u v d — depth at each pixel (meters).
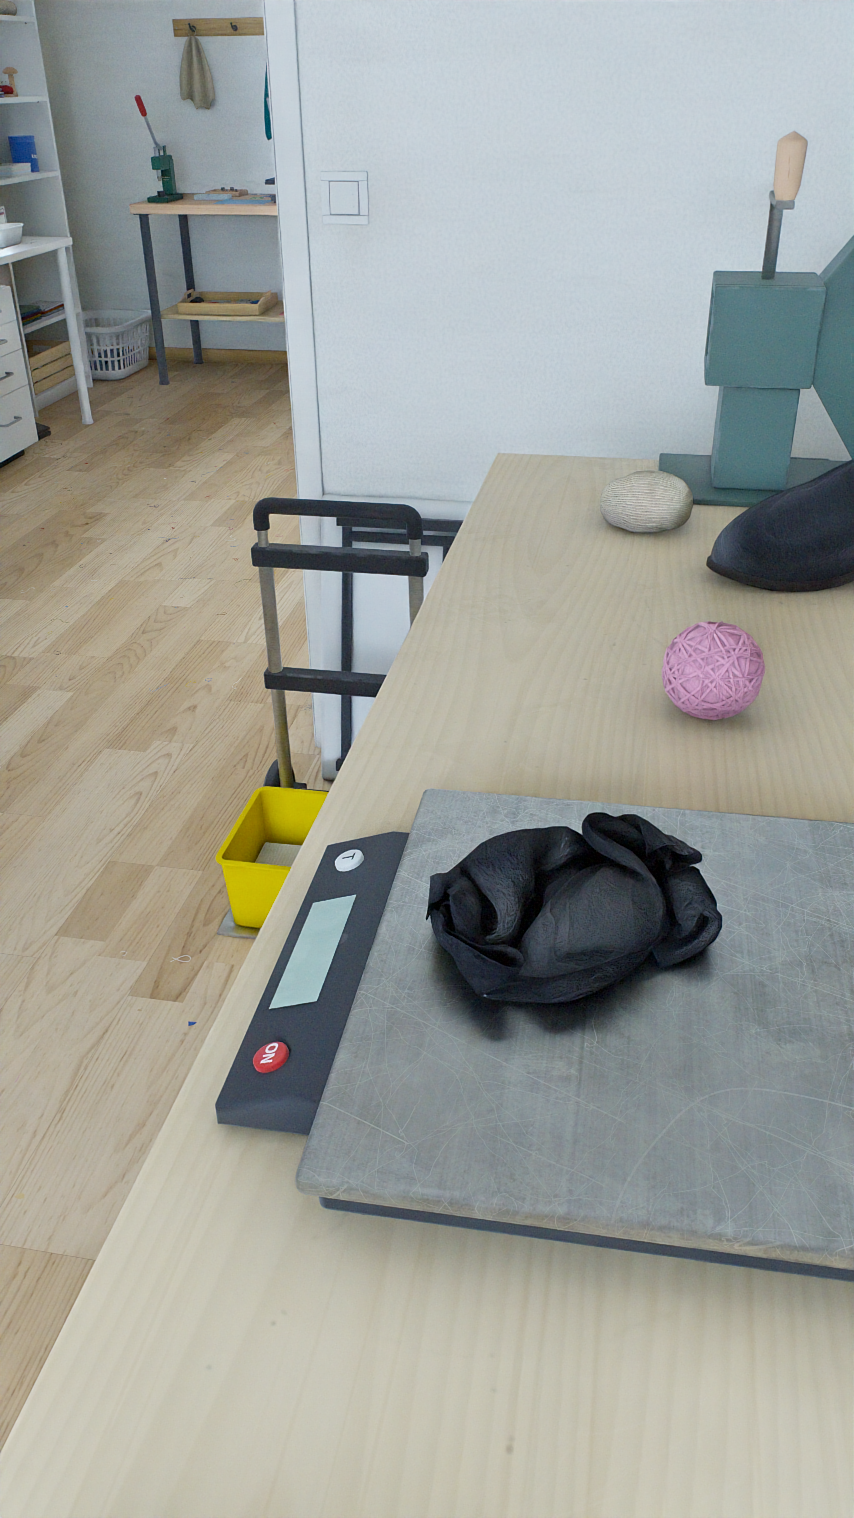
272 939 0.643
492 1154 0.472
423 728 0.847
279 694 2.092
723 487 1.292
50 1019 1.877
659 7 1.813
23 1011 1.893
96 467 4.495
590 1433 0.409
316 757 2.584
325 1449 0.405
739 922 0.598
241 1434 0.410
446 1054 0.520
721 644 0.818
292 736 2.667
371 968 0.571
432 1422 0.413
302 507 1.889
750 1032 0.530
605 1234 0.449
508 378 2.142
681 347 2.059
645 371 2.091
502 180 1.977
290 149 2.003
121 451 4.681
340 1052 0.523
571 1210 0.449
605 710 0.868
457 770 0.796
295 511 1.895
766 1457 0.401
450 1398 0.420
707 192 1.929
